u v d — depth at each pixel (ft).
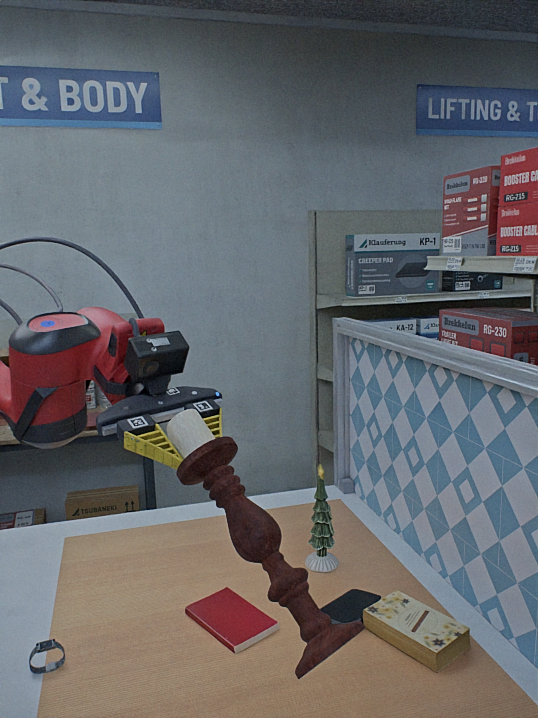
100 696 3.402
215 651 3.758
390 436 5.233
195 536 5.298
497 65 10.738
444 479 4.401
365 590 4.383
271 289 10.391
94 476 10.168
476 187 4.699
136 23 9.128
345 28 9.884
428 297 9.589
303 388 10.863
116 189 9.466
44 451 9.884
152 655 3.738
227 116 9.704
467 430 4.061
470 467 4.059
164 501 10.562
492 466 3.815
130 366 2.272
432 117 10.573
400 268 9.508
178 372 2.378
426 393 4.564
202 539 5.238
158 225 9.724
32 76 8.876
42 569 4.816
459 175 4.905
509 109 10.923
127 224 9.599
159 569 4.759
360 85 10.170
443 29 10.309
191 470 1.992
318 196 10.317
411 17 9.861
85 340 2.505
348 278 9.552
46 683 3.518
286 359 10.684
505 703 3.263
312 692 3.385
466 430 4.072
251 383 10.594
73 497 9.421
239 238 10.096
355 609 4.019
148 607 4.249
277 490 11.083
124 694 3.412
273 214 10.172
